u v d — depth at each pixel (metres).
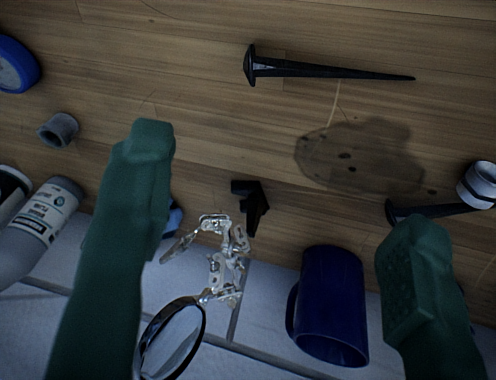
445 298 0.112
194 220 0.469
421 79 0.248
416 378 0.098
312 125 0.304
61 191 0.473
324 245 0.415
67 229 0.550
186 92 0.321
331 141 0.310
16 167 0.515
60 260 0.511
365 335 0.353
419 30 0.227
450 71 0.238
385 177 0.319
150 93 0.335
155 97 0.337
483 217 0.316
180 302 0.264
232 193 0.381
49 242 0.445
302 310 0.371
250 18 0.255
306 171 0.344
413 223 0.130
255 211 0.363
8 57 0.323
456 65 0.234
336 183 0.343
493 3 0.205
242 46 0.272
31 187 0.538
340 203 0.361
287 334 0.435
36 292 0.477
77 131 0.412
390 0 0.220
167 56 0.300
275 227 0.424
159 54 0.301
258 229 0.438
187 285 0.481
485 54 0.225
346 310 0.357
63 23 0.309
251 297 0.468
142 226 0.093
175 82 0.317
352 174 0.329
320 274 0.388
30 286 0.484
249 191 0.370
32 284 0.492
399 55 0.241
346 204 0.359
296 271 0.495
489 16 0.210
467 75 0.237
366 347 0.346
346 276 0.384
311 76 0.255
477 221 0.322
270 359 0.421
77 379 0.064
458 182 0.299
